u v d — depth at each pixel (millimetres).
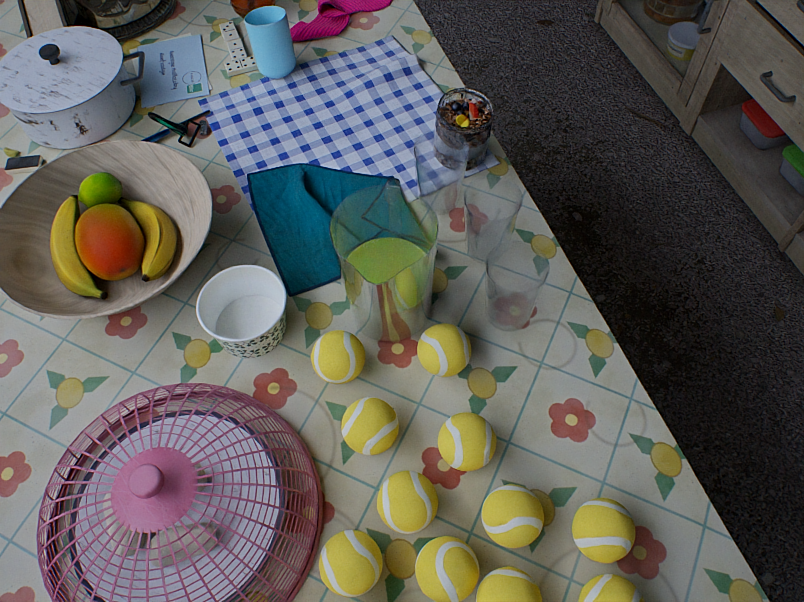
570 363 895
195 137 1132
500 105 2262
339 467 829
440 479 818
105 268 912
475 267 980
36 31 1215
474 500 804
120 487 705
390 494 749
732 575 752
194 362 910
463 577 703
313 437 851
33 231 974
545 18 2498
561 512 794
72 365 913
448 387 882
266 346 897
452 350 841
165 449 726
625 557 765
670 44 2214
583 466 822
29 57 1102
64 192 1005
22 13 1236
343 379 851
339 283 971
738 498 1561
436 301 951
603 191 2056
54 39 1127
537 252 990
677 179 2074
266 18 1167
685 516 787
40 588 763
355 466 829
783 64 1687
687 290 1864
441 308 945
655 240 1955
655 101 2255
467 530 786
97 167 1015
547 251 992
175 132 1117
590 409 861
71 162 1000
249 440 817
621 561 763
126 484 706
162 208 1019
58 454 847
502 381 883
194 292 970
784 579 1467
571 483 812
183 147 1121
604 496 802
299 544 735
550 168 2110
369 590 755
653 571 756
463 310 942
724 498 1564
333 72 1205
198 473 788
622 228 1981
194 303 960
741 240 1948
